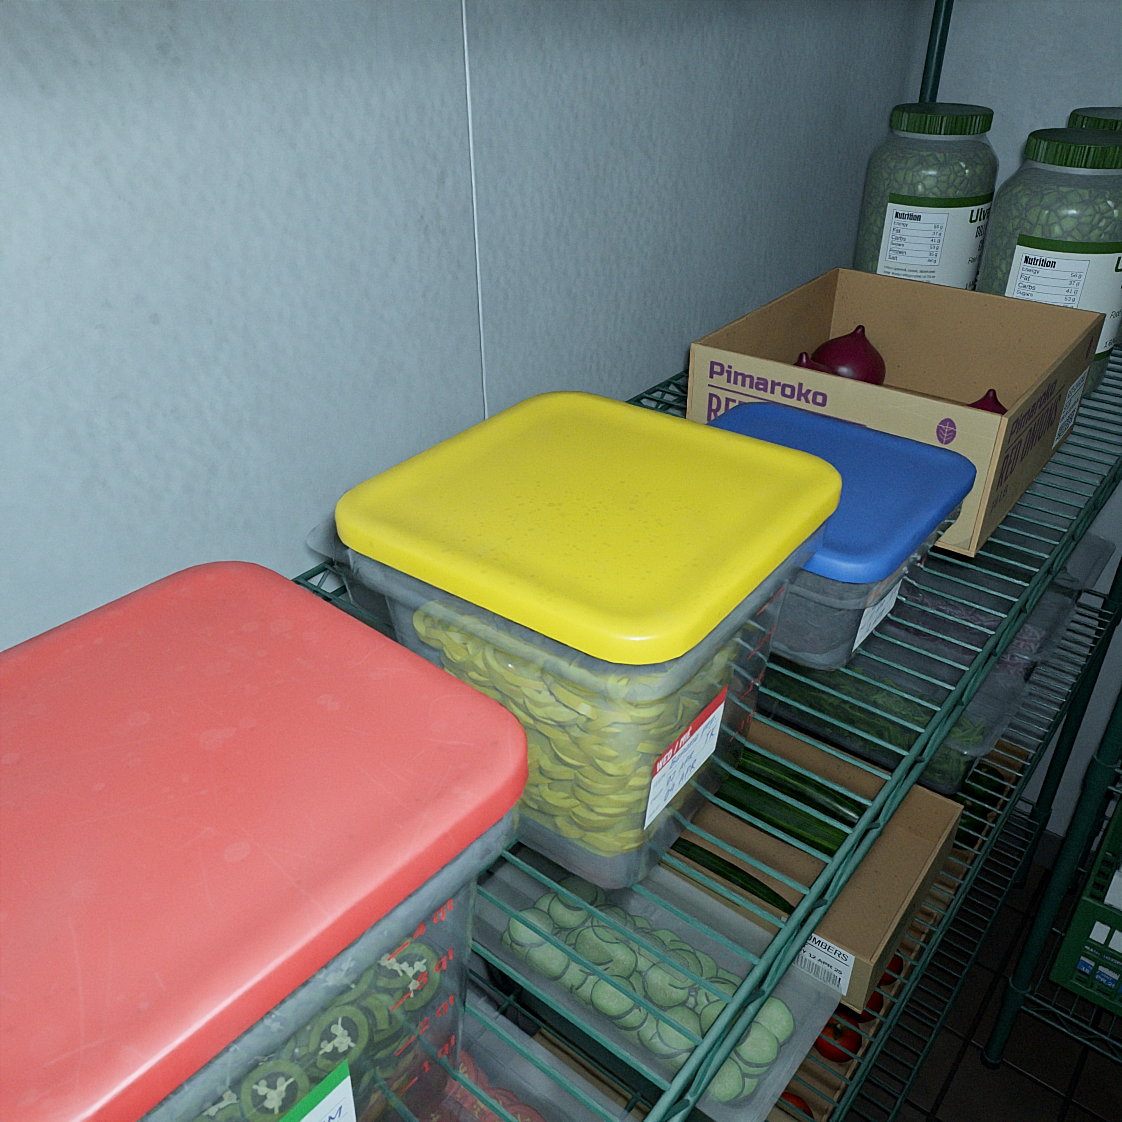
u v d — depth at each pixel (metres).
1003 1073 1.564
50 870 0.279
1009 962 1.735
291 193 0.666
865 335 1.018
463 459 0.502
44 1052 0.233
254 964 0.251
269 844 0.287
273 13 0.614
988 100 1.422
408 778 0.309
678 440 0.520
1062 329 0.937
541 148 0.845
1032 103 1.389
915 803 1.102
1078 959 1.432
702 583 0.400
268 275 0.673
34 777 0.311
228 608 0.390
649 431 0.530
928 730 0.606
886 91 1.349
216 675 0.354
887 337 1.046
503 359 0.898
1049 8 1.330
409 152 0.734
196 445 0.673
